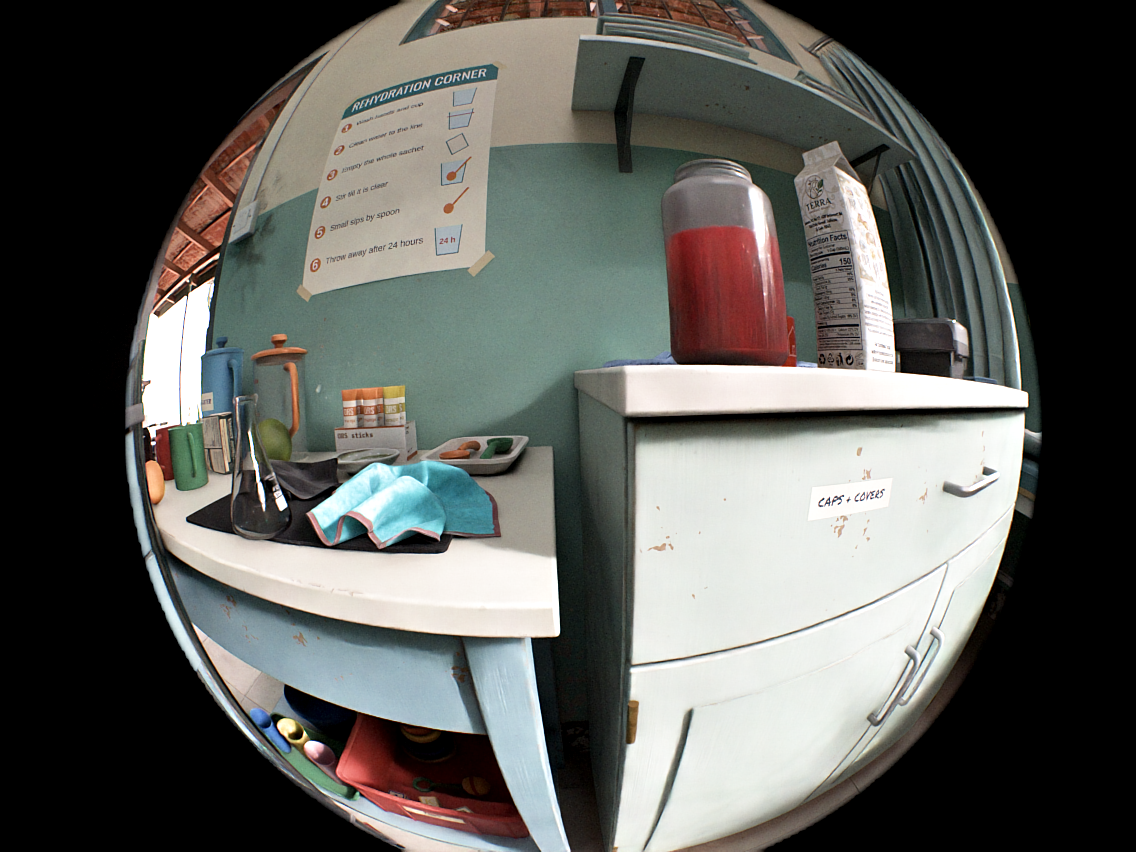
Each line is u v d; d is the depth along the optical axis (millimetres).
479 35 556
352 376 641
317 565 215
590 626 573
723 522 236
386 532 267
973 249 377
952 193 366
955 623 290
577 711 744
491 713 226
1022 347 536
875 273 308
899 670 283
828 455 237
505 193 624
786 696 259
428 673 226
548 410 670
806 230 356
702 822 292
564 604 710
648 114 619
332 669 222
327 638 219
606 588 352
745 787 281
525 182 624
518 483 439
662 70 453
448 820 315
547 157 621
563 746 758
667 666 247
